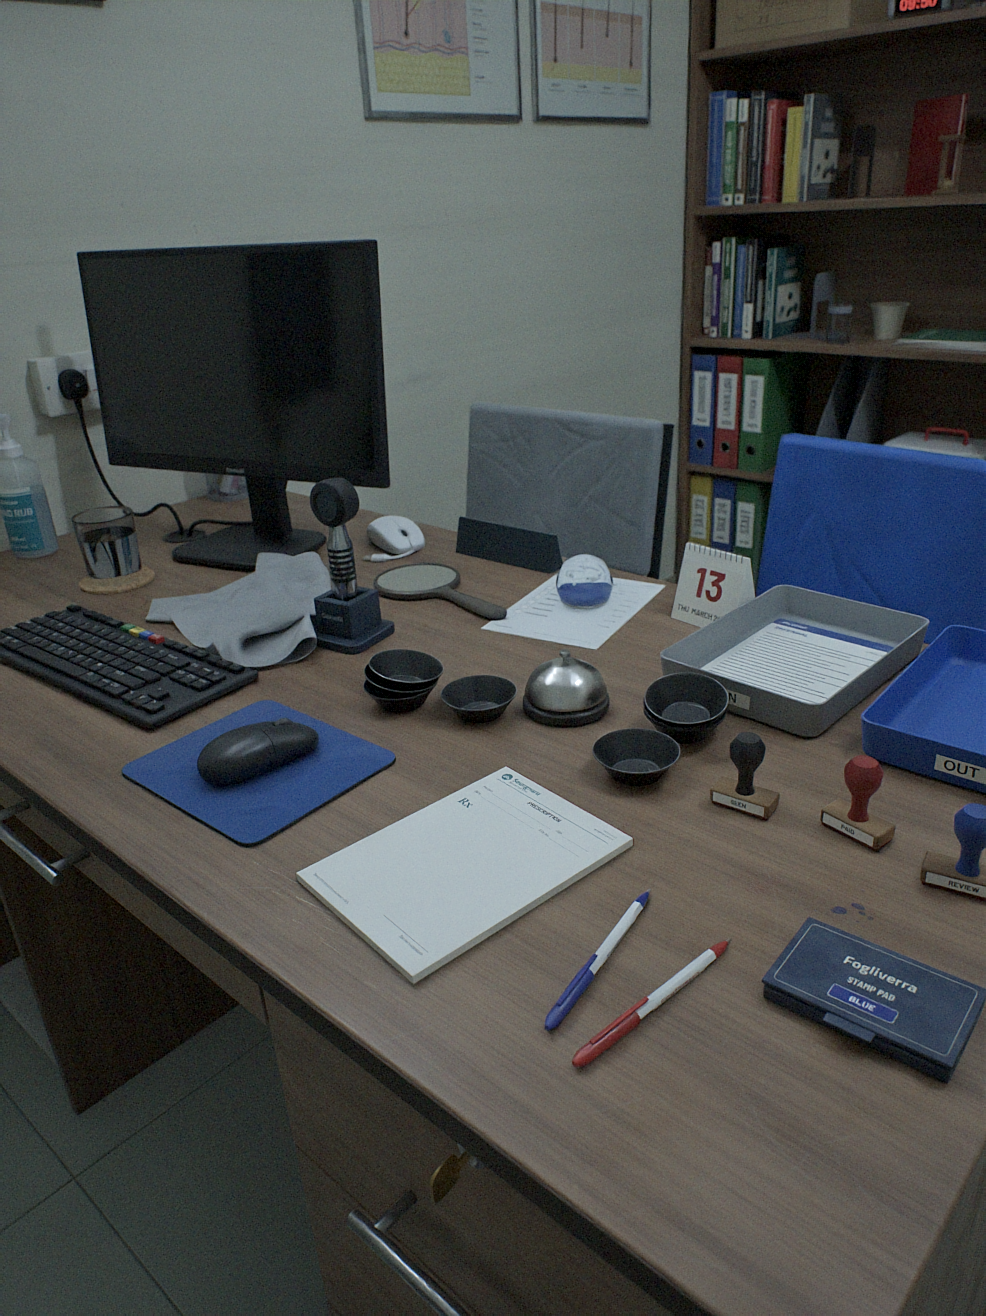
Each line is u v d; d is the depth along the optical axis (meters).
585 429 1.690
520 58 2.073
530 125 2.143
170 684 1.020
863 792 0.717
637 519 1.662
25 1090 1.496
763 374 2.648
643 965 0.630
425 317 2.058
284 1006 0.706
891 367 2.680
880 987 0.582
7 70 1.372
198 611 1.228
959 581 1.319
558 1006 0.589
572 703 0.908
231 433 1.366
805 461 1.454
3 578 1.397
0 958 1.648
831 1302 0.435
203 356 1.345
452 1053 0.573
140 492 1.680
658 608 1.167
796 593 1.101
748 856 0.727
